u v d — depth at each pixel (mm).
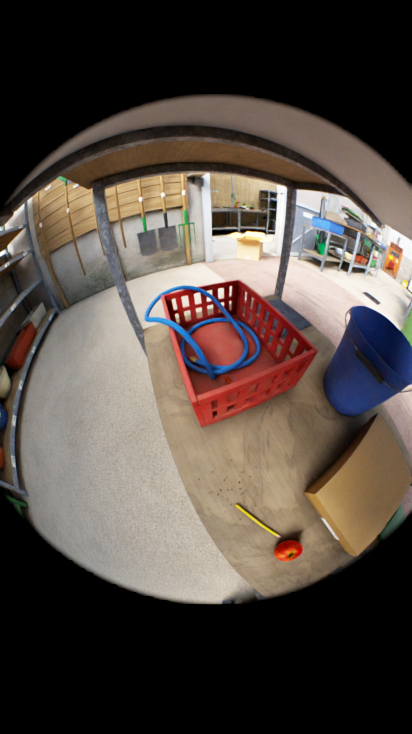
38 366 763
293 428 363
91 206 771
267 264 1778
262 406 415
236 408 372
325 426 351
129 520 279
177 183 981
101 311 1184
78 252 980
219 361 511
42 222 508
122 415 588
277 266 1743
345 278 1732
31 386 630
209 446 348
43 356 838
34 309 989
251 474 294
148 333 635
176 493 389
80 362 792
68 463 381
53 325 1149
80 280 1282
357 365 267
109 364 781
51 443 418
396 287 2317
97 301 1340
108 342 903
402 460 133
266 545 146
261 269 1635
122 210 982
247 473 297
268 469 298
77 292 1347
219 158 223
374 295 1465
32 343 789
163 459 476
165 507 346
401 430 364
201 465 315
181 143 119
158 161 195
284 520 194
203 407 285
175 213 1270
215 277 1466
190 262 1747
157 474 434
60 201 492
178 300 537
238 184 3001
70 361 798
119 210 911
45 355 845
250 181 2969
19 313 806
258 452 331
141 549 182
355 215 1438
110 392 663
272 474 288
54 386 658
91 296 1463
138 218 1151
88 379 709
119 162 129
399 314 1192
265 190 3096
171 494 385
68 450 426
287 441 341
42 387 640
